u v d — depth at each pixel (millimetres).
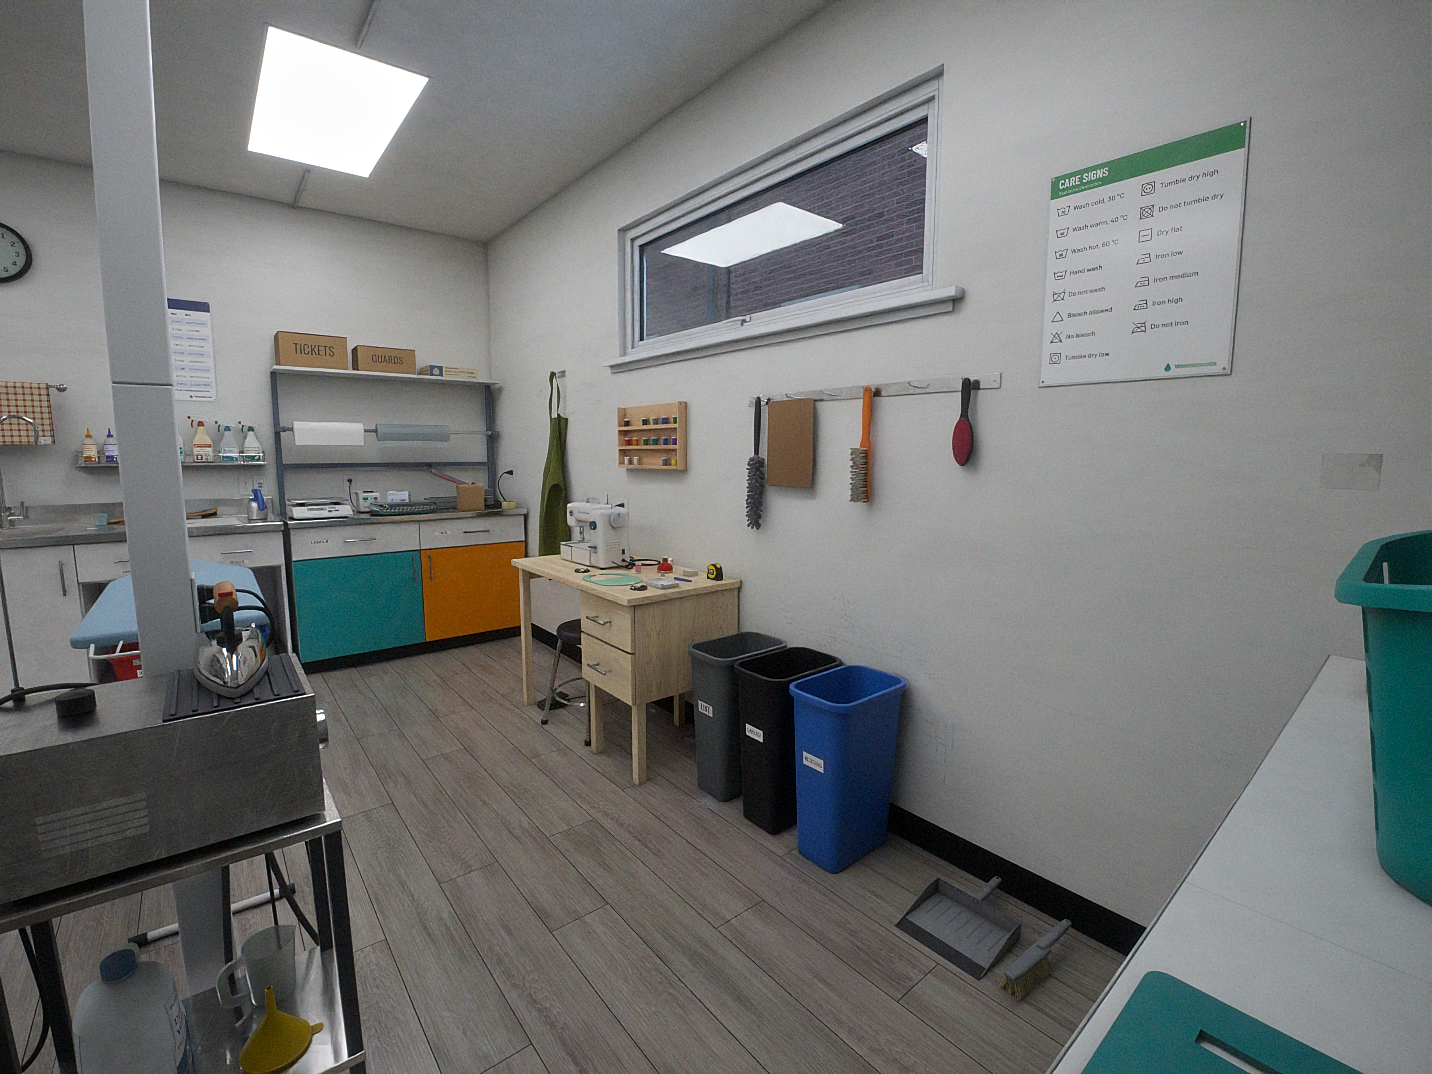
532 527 4244
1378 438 1162
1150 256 1426
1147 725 1510
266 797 996
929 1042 1343
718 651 2455
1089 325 1539
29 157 3018
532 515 4229
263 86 2502
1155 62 1384
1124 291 1473
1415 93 1079
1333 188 1179
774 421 2367
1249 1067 371
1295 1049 374
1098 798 1608
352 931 1653
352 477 4109
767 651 2307
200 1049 1094
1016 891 1795
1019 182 1643
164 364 1134
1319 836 603
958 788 1923
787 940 1642
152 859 908
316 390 3933
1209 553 1388
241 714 964
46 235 3091
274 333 3762
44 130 2781
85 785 852
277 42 2227
